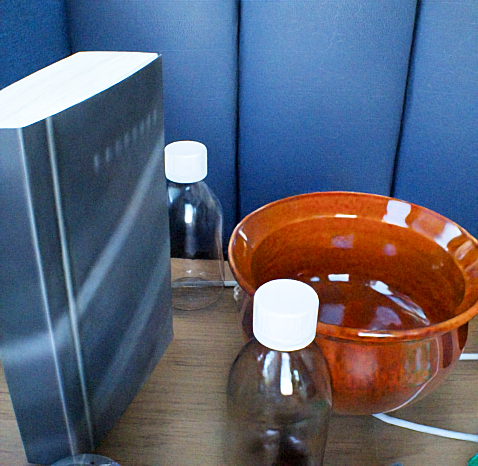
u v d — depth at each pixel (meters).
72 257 0.236
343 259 0.384
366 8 0.710
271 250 0.355
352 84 0.759
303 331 0.225
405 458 0.289
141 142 0.273
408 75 0.780
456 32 0.718
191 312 0.391
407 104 0.790
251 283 0.290
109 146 0.241
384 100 0.773
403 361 0.269
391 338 0.251
